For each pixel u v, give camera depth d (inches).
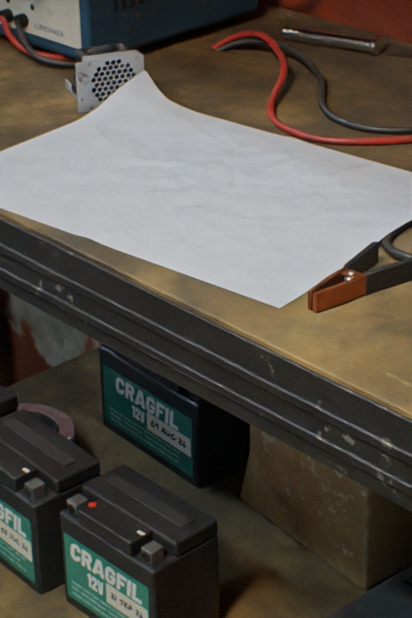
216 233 36.72
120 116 43.90
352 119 43.61
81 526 46.92
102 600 47.43
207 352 33.35
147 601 45.48
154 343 34.88
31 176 40.07
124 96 44.36
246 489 53.68
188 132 42.77
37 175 40.12
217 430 54.26
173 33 49.44
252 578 50.19
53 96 45.72
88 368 62.74
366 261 34.65
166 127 43.14
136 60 44.13
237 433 55.03
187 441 54.28
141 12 48.10
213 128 43.02
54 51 48.30
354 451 30.86
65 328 72.65
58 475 48.37
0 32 49.99
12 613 48.77
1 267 38.83
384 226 36.60
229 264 35.23
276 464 51.73
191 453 54.32
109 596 47.03
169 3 48.85
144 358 35.39
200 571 46.38
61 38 47.65
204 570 46.51
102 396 58.06
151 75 47.30
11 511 49.08
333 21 52.83
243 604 49.00
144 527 45.81
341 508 49.42
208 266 35.16
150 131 42.88
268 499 52.69
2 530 50.06
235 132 42.71
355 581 49.71
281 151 41.34
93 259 35.76
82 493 49.10
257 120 43.65
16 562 50.02
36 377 62.14
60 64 47.68
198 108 44.61
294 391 31.65
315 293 32.82
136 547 45.39
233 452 55.27
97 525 46.14
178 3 49.14
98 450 57.21
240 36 49.04
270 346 31.89
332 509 49.81
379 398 29.90
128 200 38.59
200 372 33.91
